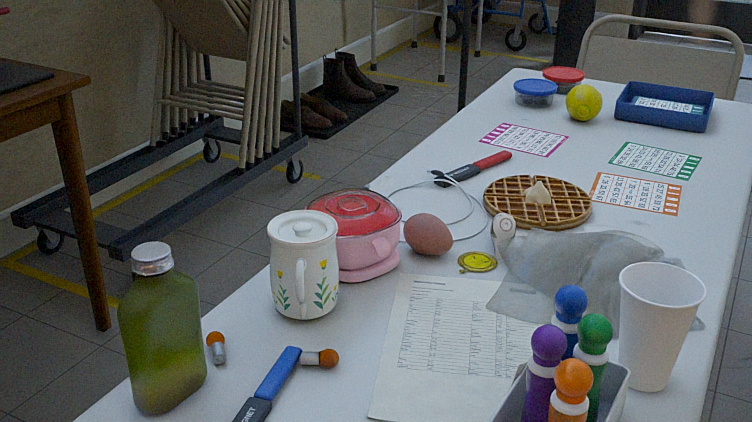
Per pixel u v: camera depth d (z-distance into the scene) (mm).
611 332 729
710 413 1899
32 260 2511
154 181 3044
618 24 4983
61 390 1955
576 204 1249
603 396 841
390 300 1023
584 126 1590
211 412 831
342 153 3307
